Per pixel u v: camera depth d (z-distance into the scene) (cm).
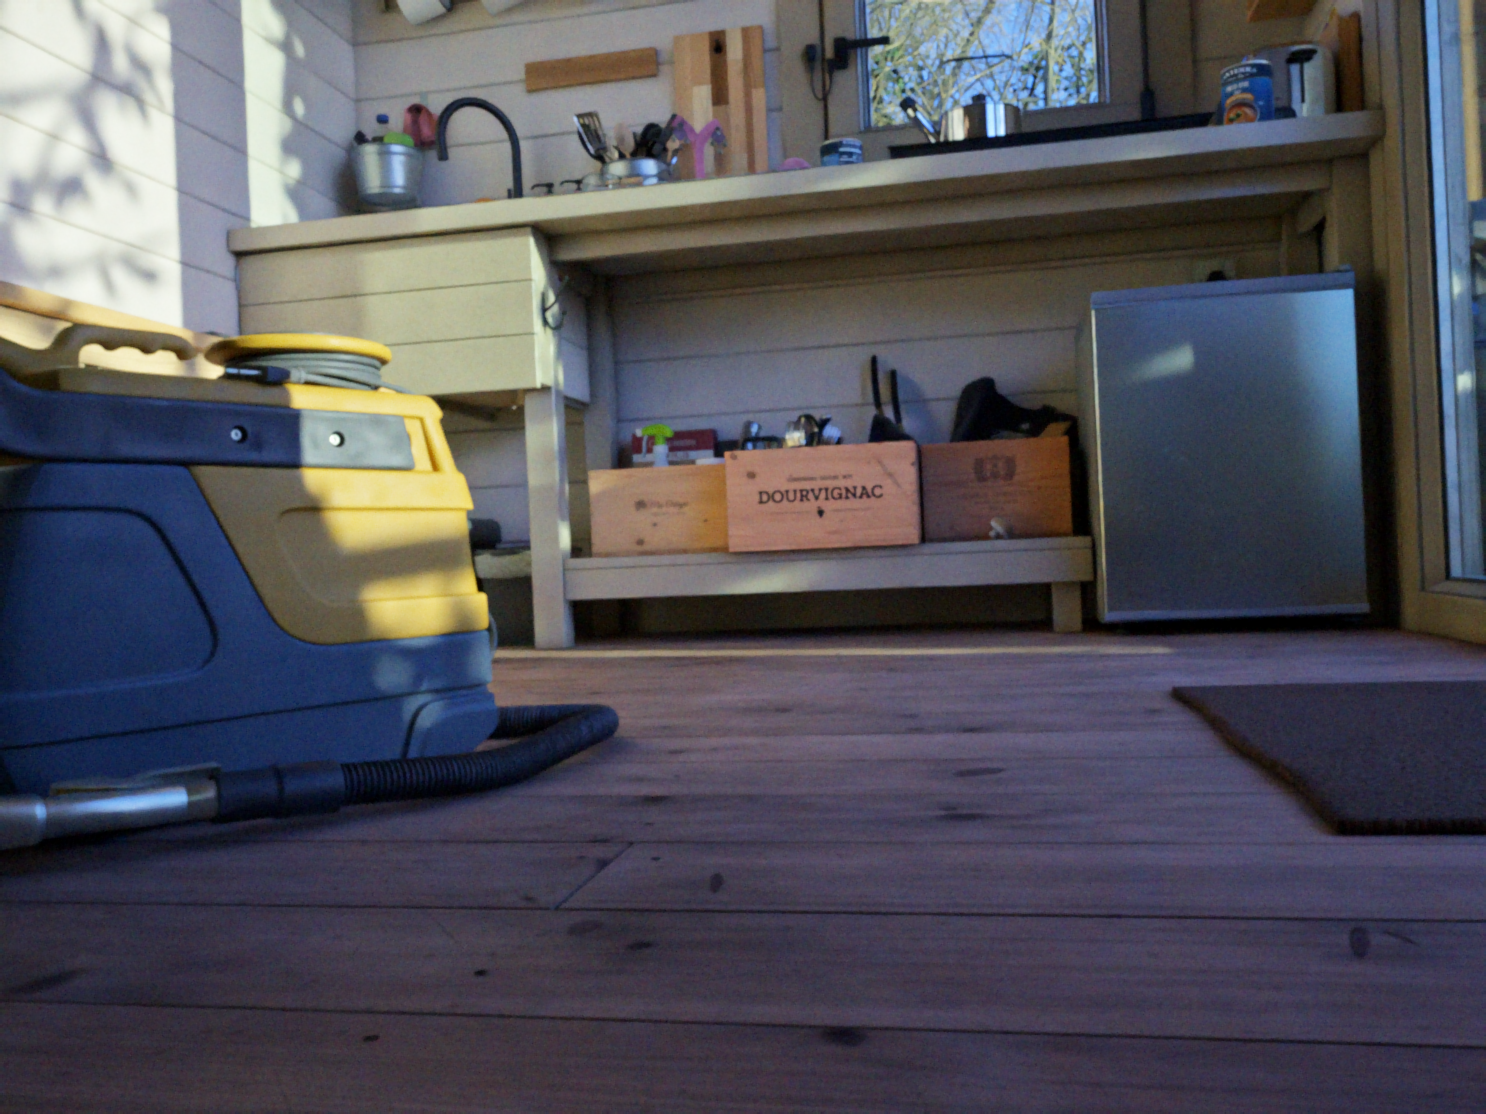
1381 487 226.6
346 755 102.6
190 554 92.6
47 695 84.5
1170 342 222.2
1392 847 71.3
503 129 307.7
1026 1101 41.2
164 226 239.1
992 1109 40.7
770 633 277.6
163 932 65.5
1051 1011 49.0
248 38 269.6
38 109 208.2
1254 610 219.8
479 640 112.8
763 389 295.5
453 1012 51.8
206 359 107.6
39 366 91.7
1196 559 221.6
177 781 88.1
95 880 77.3
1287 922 58.7
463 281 251.5
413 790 94.4
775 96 294.4
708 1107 41.8
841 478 244.7
